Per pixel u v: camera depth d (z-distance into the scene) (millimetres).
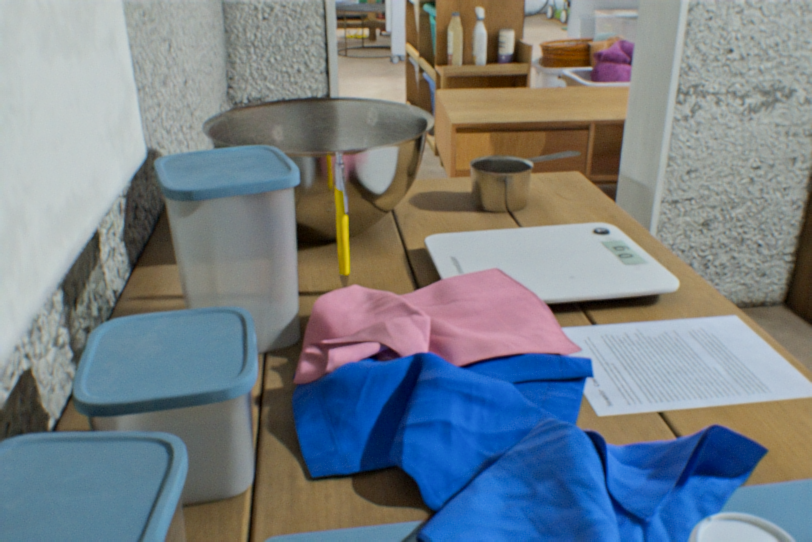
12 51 184
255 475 488
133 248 784
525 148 2849
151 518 320
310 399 514
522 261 729
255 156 609
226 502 450
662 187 2116
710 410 531
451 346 582
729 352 603
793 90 2062
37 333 505
